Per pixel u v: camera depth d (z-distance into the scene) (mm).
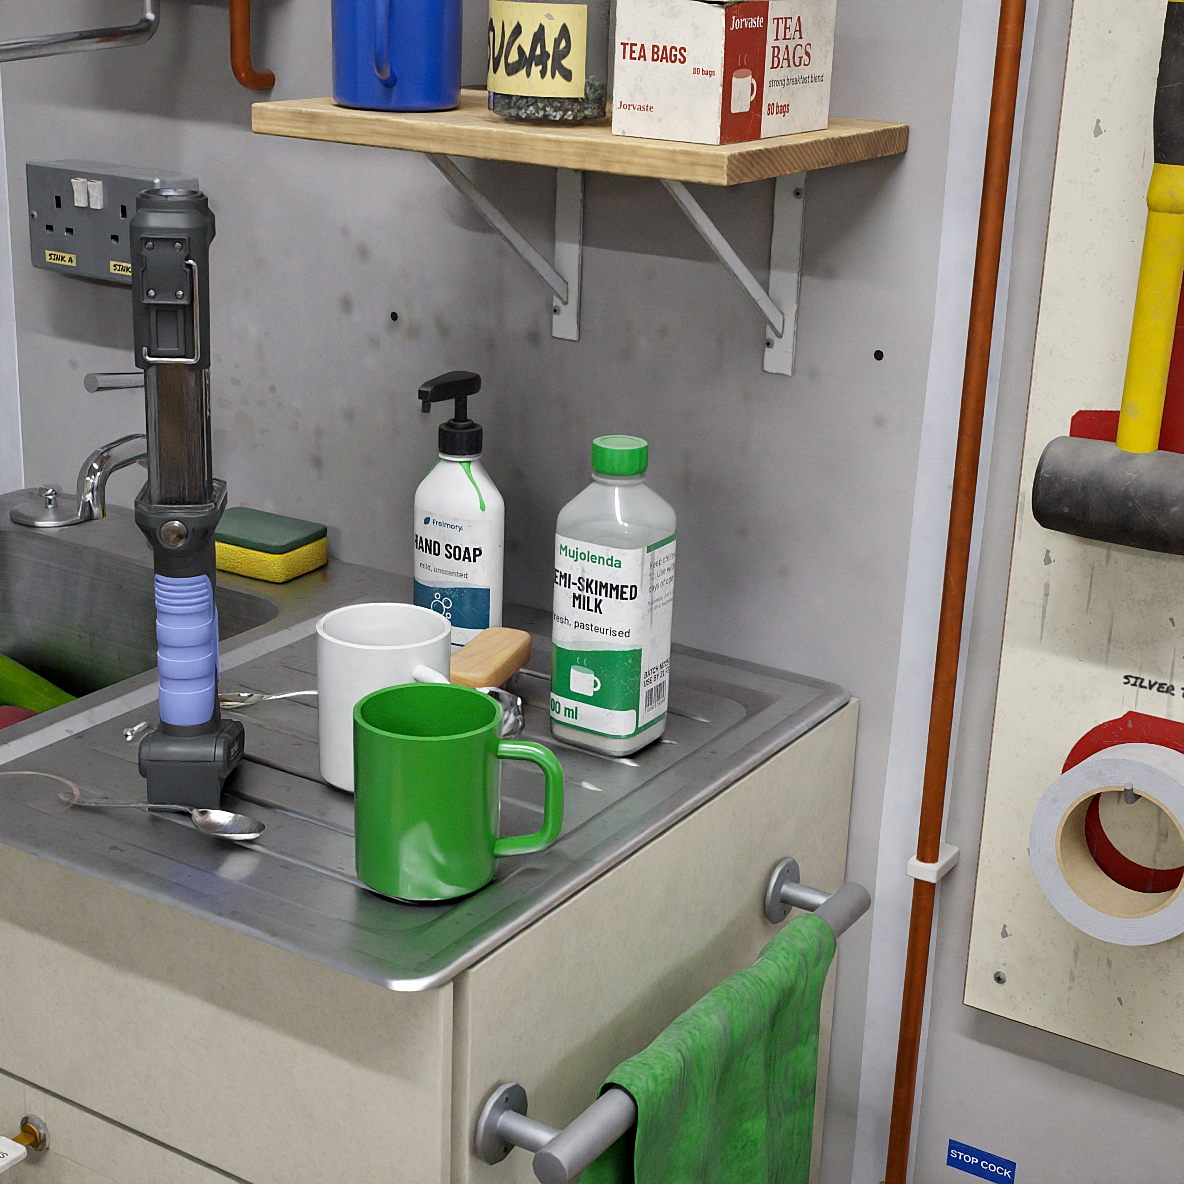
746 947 1271
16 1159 1153
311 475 1573
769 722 1287
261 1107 1062
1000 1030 1363
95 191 1549
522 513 1470
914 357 1269
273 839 1114
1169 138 1083
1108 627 1223
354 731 1039
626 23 1074
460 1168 1023
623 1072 1047
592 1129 1008
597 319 1391
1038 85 1182
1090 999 1296
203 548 1103
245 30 1453
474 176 1416
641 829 1125
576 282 1386
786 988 1167
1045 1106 1359
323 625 1171
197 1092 1087
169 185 1532
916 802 1351
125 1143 1137
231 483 1622
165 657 1121
